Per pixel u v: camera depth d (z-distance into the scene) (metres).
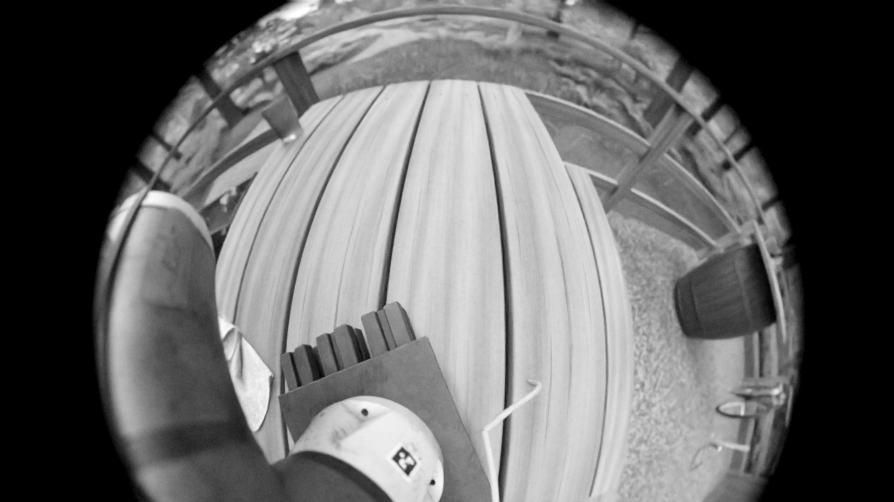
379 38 2.181
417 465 0.114
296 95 0.347
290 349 0.219
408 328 0.189
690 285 0.814
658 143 0.400
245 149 0.495
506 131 0.287
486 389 0.213
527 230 0.245
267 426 0.201
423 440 0.136
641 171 0.618
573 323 0.225
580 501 0.185
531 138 0.285
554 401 0.211
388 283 0.236
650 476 0.794
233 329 0.200
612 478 0.438
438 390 0.168
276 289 0.233
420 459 0.120
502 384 0.214
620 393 0.488
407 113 0.301
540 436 0.204
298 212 0.255
